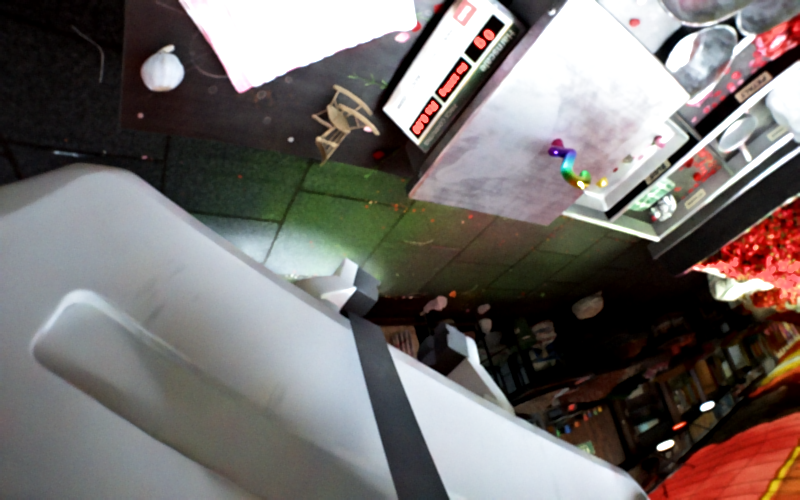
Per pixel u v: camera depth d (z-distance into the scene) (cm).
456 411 9.4
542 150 53.3
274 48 42.0
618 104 48.3
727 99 78.4
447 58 45.6
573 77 42.8
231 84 45.6
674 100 49.5
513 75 41.0
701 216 144.4
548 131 50.2
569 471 10.3
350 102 53.8
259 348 7.0
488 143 49.6
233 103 48.1
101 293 5.3
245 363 6.5
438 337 15.0
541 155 54.1
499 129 47.9
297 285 10.7
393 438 6.1
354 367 8.4
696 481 399.9
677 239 153.5
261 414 6.2
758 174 123.6
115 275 5.8
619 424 668.5
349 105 54.2
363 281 13.6
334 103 53.2
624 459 645.9
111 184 7.2
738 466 371.9
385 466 6.8
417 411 8.5
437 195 56.2
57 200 5.8
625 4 47.5
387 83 52.7
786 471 303.3
